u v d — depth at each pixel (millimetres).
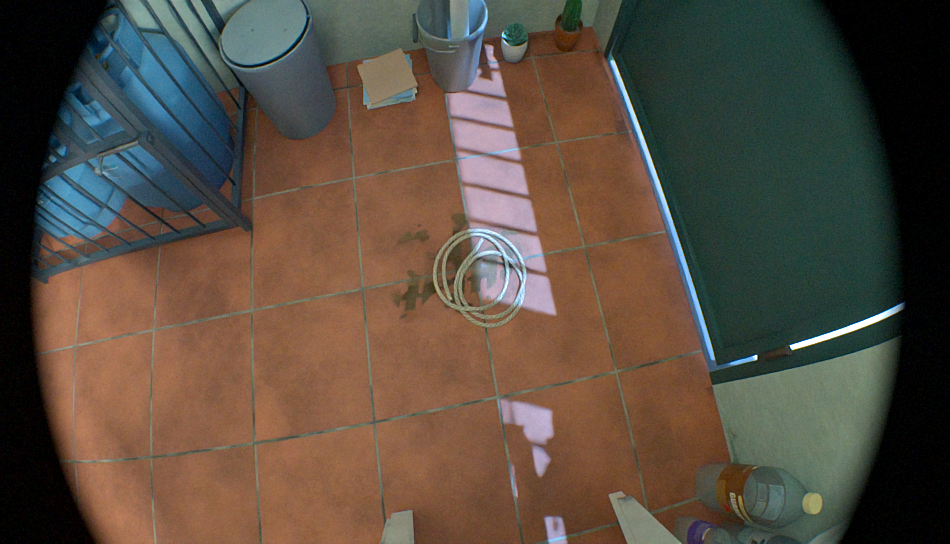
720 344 868
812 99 533
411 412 899
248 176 1082
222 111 948
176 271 1002
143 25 896
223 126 990
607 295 976
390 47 1184
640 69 1030
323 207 1051
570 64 1189
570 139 1108
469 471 862
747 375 778
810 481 614
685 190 930
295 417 896
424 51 1206
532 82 1168
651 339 943
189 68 811
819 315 589
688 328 950
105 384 912
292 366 930
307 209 1050
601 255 1006
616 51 1116
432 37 963
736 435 832
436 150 1099
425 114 1135
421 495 848
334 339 948
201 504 836
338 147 1105
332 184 1071
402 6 1066
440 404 904
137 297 981
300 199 1059
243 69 842
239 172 996
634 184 1066
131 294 984
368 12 1061
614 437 880
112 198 1021
